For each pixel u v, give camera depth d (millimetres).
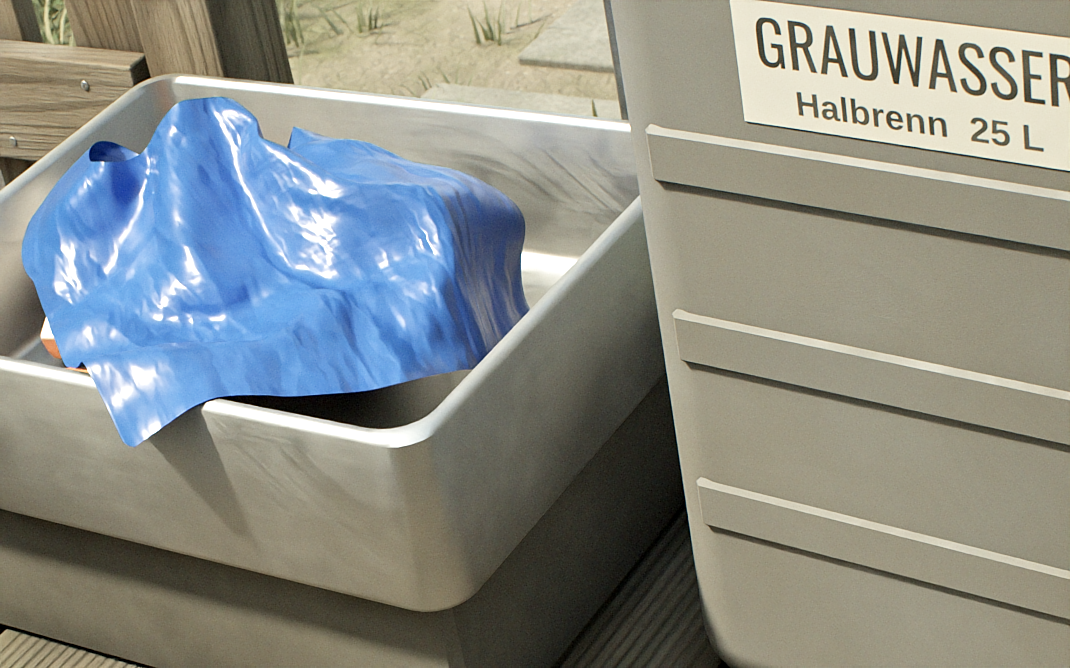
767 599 1243
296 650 1358
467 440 1209
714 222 1117
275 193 1381
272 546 1280
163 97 1589
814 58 1027
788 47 1032
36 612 1487
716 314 1150
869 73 1014
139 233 1408
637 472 1411
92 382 1288
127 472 1314
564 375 1277
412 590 1236
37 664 1486
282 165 1378
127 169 1420
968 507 1120
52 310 1400
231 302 1349
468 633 1287
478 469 1223
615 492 1393
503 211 1396
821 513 1181
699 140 1091
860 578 1192
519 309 1402
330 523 1241
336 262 1352
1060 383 1045
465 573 1234
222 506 1284
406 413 1380
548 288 1458
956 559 1141
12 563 1470
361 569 1249
